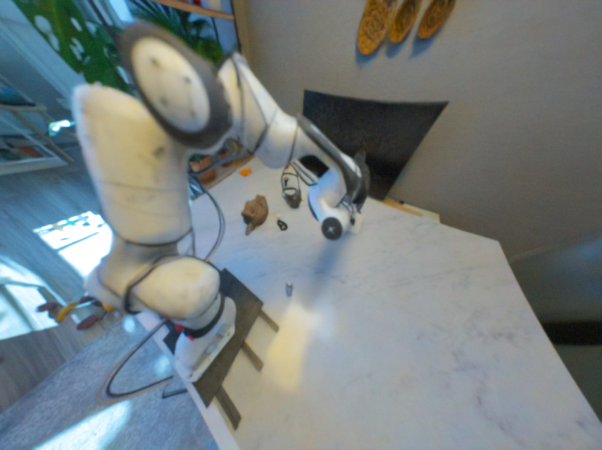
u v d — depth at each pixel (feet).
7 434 3.472
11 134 8.118
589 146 3.314
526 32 2.988
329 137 4.552
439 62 3.344
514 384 1.927
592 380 2.618
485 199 4.058
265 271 2.490
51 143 7.682
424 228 3.124
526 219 4.005
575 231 3.878
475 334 2.132
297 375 1.768
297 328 2.024
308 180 4.086
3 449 3.393
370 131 3.907
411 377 1.831
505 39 3.052
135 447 3.155
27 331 4.298
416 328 2.099
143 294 0.988
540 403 1.883
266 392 1.694
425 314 2.205
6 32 7.404
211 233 2.943
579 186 3.555
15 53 8.015
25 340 4.205
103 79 2.958
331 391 1.712
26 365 3.963
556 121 3.267
